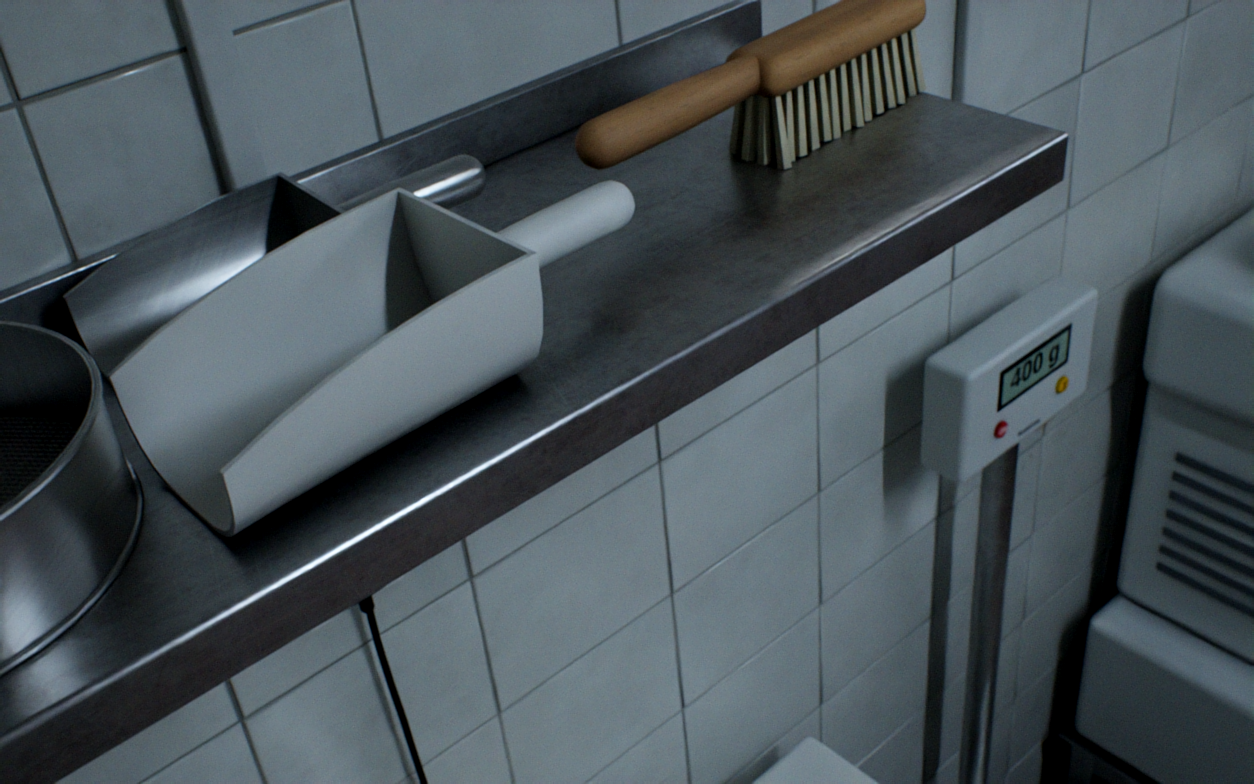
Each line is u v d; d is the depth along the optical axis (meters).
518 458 0.622
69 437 0.659
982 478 1.425
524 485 0.632
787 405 1.238
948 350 1.283
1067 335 1.339
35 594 0.527
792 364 1.219
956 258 1.336
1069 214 1.455
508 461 0.618
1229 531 1.650
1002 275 1.409
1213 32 1.517
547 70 0.903
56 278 0.720
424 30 0.827
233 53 0.736
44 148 0.701
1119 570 1.827
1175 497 1.688
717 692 1.347
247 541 0.579
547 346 0.688
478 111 0.863
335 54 0.793
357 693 1.007
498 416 0.640
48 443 0.658
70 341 0.607
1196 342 1.546
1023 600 1.766
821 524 1.357
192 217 0.726
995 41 1.239
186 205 0.766
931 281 1.322
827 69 0.834
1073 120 1.386
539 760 1.191
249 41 0.754
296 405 0.549
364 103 0.819
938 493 1.498
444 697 1.075
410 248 0.693
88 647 0.533
